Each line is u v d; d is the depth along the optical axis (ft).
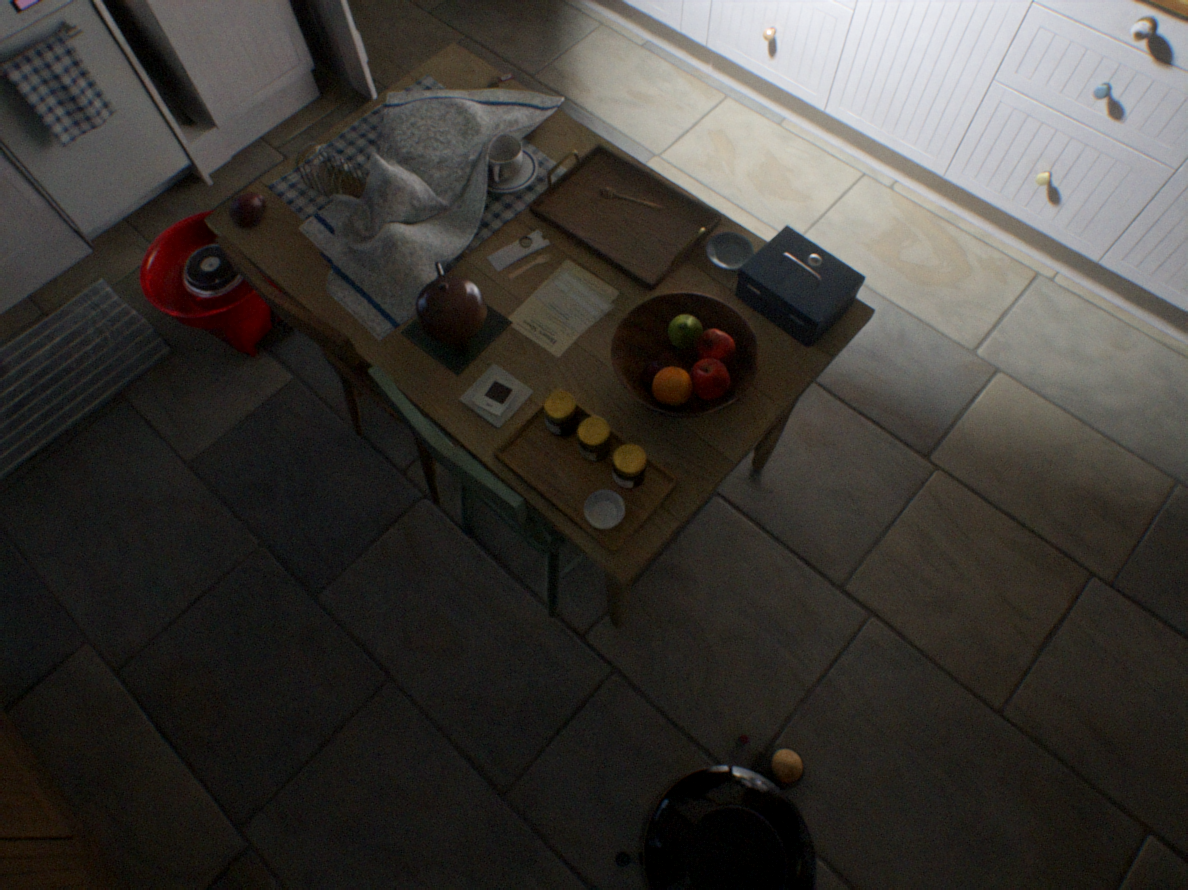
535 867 6.144
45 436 7.961
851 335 5.268
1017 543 7.170
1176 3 5.930
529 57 10.282
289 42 9.128
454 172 5.951
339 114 9.928
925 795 6.278
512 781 6.425
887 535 7.244
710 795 5.171
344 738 6.614
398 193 5.573
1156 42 6.249
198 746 6.624
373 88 9.803
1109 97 6.770
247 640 7.009
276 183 6.036
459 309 5.018
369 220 5.742
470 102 6.287
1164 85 6.419
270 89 9.313
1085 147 7.207
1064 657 6.712
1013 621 6.860
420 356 5.306
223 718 6.718
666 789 5.368
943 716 6.535
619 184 5.904
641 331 5.145
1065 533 7.196
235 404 8.095
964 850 6.098
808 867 5.020
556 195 5.876
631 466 4.595
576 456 4.916
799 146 9.428
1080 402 7.785
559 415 4.760
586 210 5.802
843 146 9.324
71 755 6.627
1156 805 6.192
